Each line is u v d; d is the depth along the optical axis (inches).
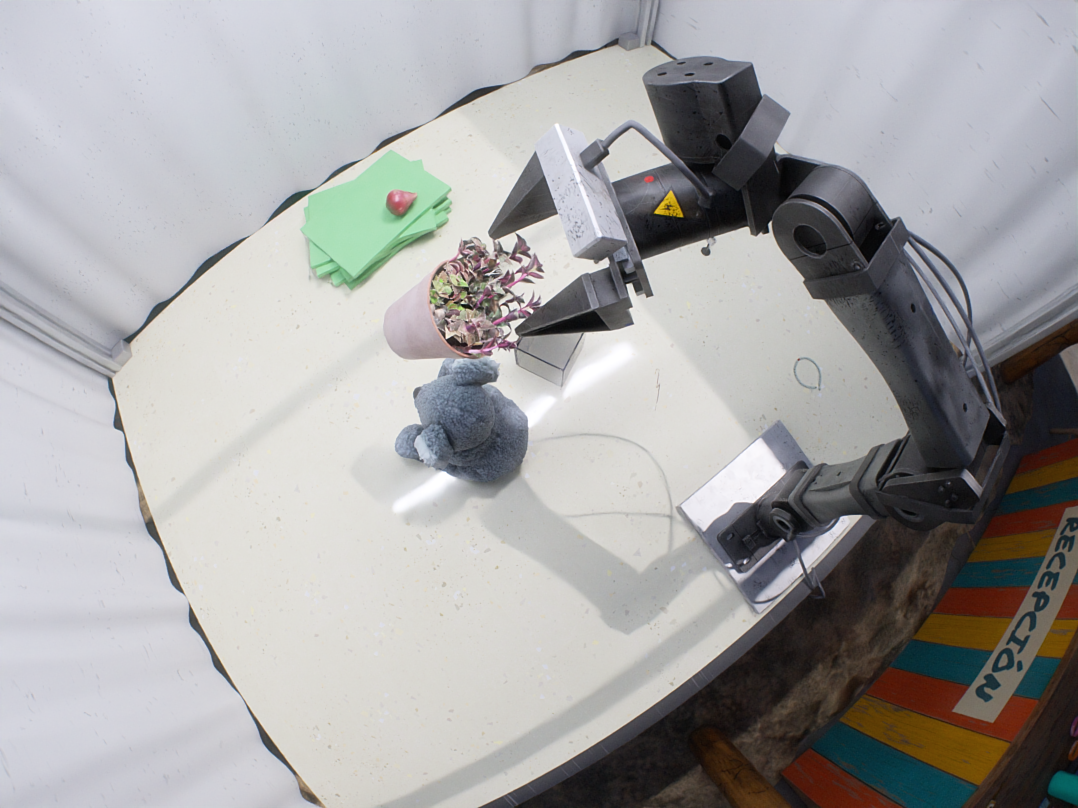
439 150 36.04
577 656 26.79
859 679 53.95
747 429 30.12
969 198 22.52
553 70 38.65
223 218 31.35
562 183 11.40
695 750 49.36
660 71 10.78
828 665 54.92
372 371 31.31
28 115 11.98
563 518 28.91
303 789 50.62
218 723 21.58
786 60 29.55
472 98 79.92
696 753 48.67
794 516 23.19
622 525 28.76
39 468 18.63
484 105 37.39
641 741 53.37
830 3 21.81
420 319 16.03
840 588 57.75
